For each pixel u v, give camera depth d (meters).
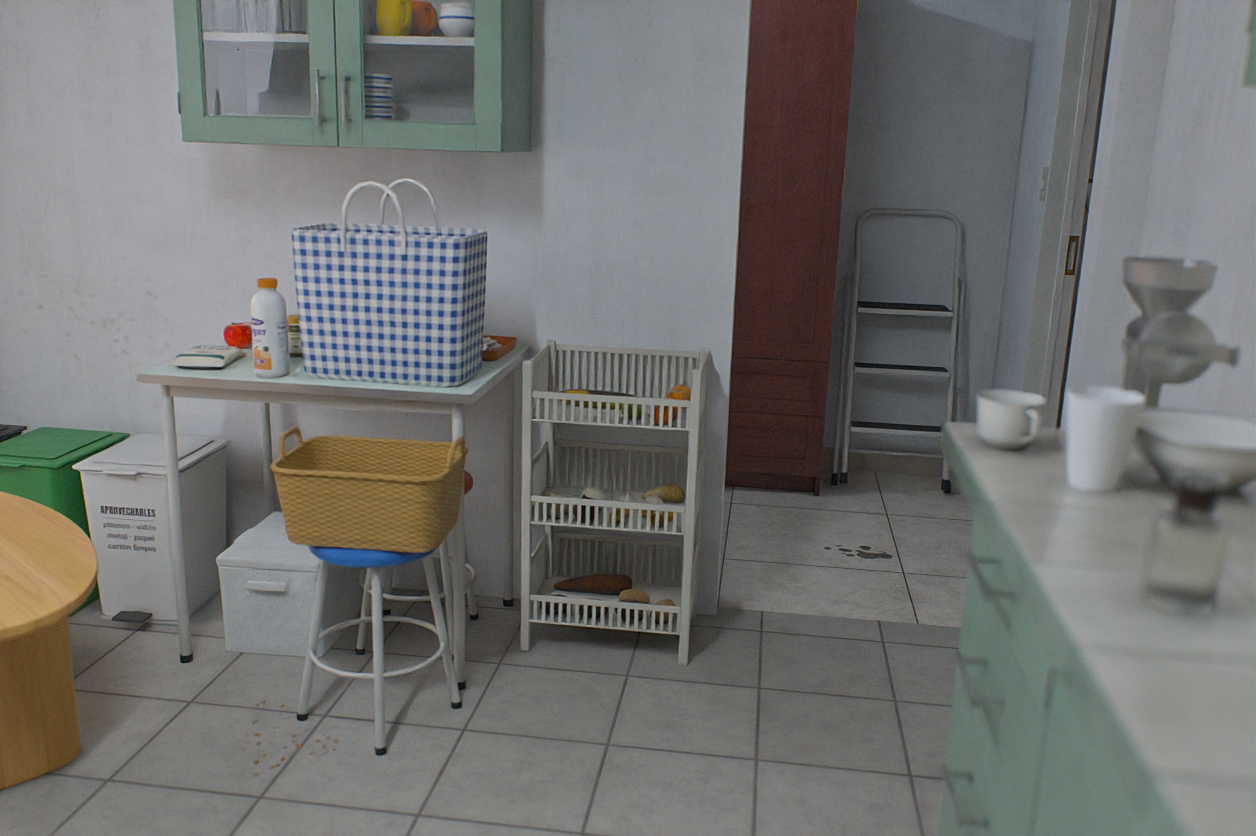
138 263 3.135
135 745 2.402
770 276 4.051
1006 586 1.411
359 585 3.076
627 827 2.170
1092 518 1.290
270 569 2.773
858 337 4.460
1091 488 1.389
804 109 3.894
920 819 2.224
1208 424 1.505
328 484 2.291
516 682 2.728
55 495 2.911
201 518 3.029
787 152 3.937
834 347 4.483
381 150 2.960
